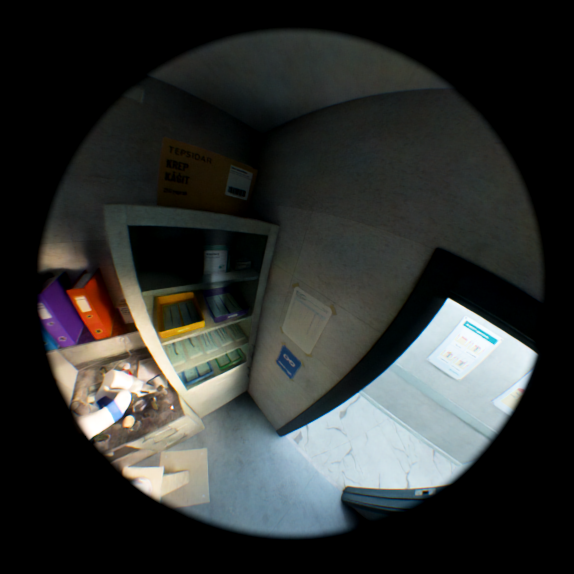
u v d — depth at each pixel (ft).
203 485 1.558
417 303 0.934
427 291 0.870
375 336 1.275
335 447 3.288
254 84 0.907
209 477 1.797
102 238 1.147
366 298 1.314
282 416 3.022
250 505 1.449
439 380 3.174
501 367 1.731
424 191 0.788
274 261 2.255
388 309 1.165
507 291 0.432
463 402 2.429
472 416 2.066
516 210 0.334
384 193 1.024
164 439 1.620
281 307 2.289
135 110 0.673
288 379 2.482
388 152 0.889
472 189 0.527
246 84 0.905
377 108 0.790
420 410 3.532
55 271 0.697
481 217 0.529
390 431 3.825
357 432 3.840
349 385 1.474
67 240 0.752
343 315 1.522
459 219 0.650
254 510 1.356
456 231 0.683
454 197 0.638
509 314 0.420
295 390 2.381
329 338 1.694
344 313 1.511
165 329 1.667
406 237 0.975
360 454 3.046
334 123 1.139
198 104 1.123
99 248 1.155
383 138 0.872
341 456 2.996
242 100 1.187
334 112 1.091
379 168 0.990
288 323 2.215
